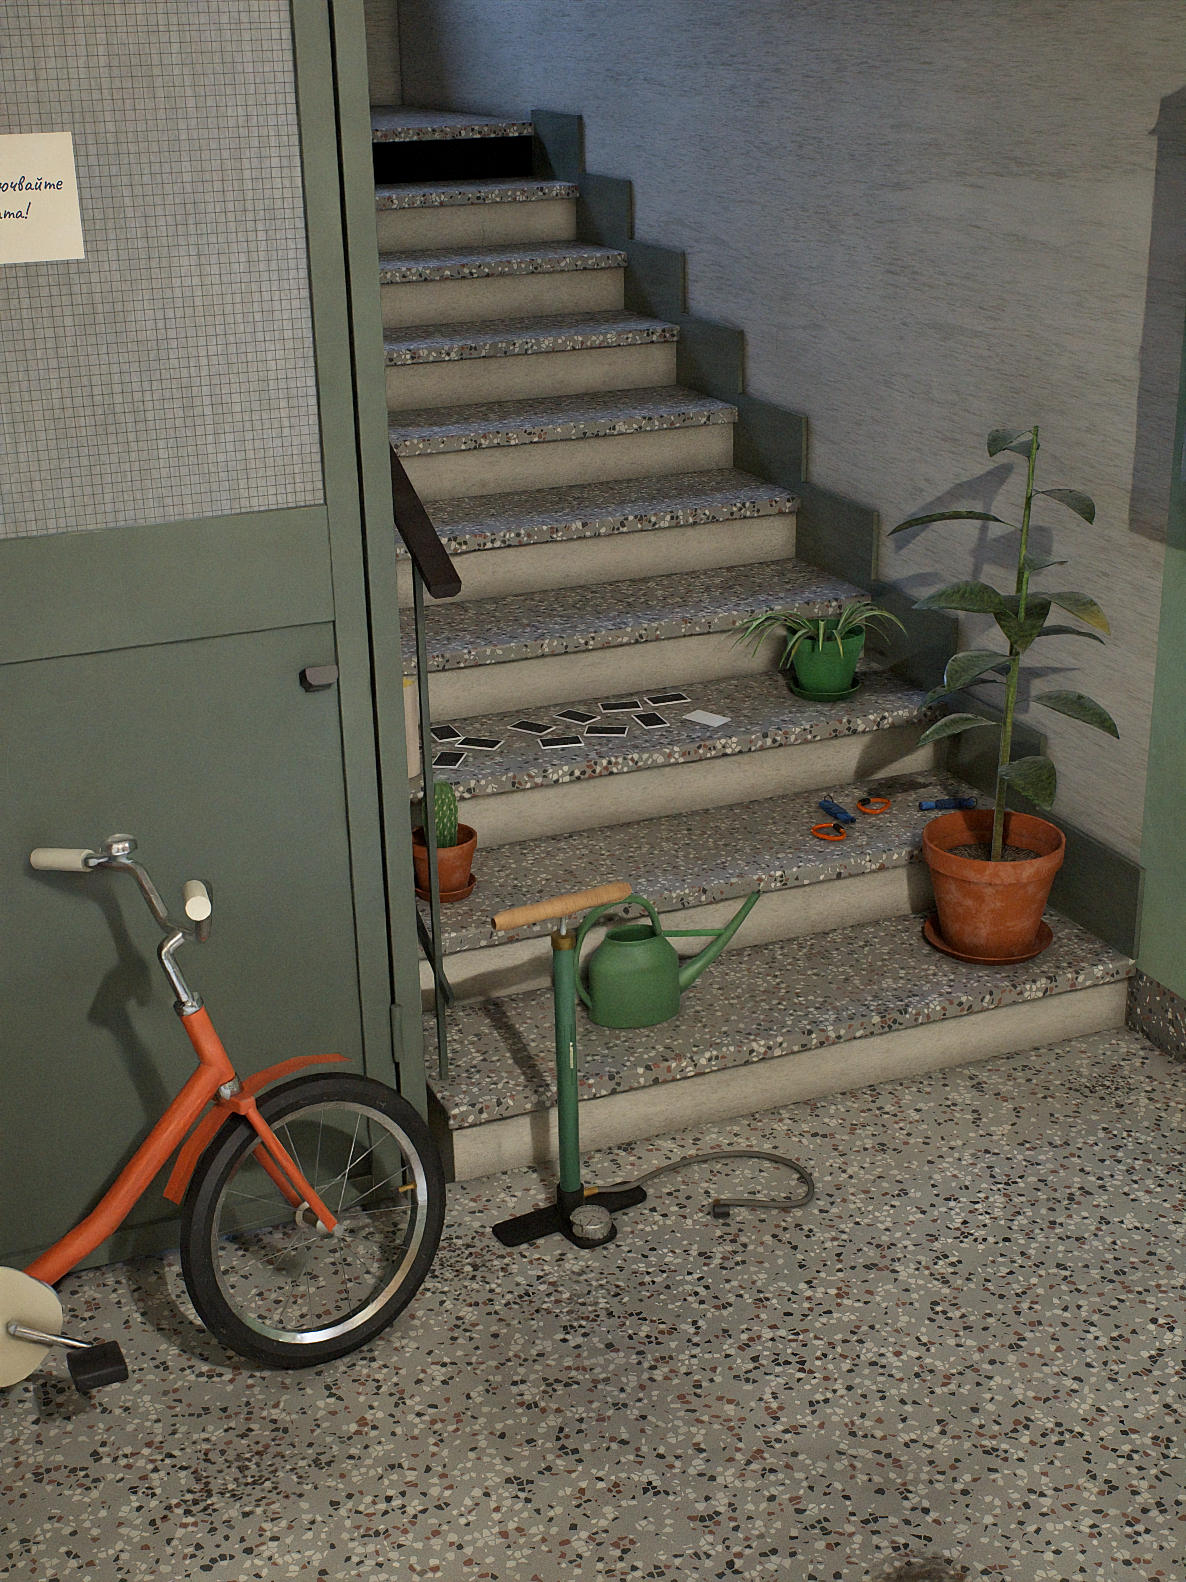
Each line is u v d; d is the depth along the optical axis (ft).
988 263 11.969
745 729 12.681
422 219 17.023
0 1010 9.192
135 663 8.901
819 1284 9.573
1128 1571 7.802
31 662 8.725
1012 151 11.573
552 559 14.011
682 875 11.751
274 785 9.338
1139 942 11.624
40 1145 9.487
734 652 13.619
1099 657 11.563
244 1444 8.596
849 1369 8.979
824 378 14.012
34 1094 9.390
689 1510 8.166
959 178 12.109
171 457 8.662
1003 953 11.645
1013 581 12.251
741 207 14.753
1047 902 12.374
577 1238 9.924
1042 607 10.899
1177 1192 10.238
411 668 12.689
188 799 9.201
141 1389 8.951
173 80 8.168
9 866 8.987
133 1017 9.452
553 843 12.234
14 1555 8.008
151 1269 9.801
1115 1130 10.803
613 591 13.979
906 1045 11.313
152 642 8.855
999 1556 7.891
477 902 11.459
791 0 13.618
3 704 8.739
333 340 8.720
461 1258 9.831
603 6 16.425
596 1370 9.009
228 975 9.566
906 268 12.812
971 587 11.051
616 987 10.912
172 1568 7.923
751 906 11.127
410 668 12.687
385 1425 8.691
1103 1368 8.949
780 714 12.931
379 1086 9.075
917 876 12.244
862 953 11.801
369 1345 9.210
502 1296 9.537
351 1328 9.114
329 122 8.414
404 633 13.156
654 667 13.425
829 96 13.355
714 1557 7.918
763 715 12.919
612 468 15.075
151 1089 9.609
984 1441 8.516
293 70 8.331
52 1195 9.595
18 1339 8.360
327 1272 9.746
